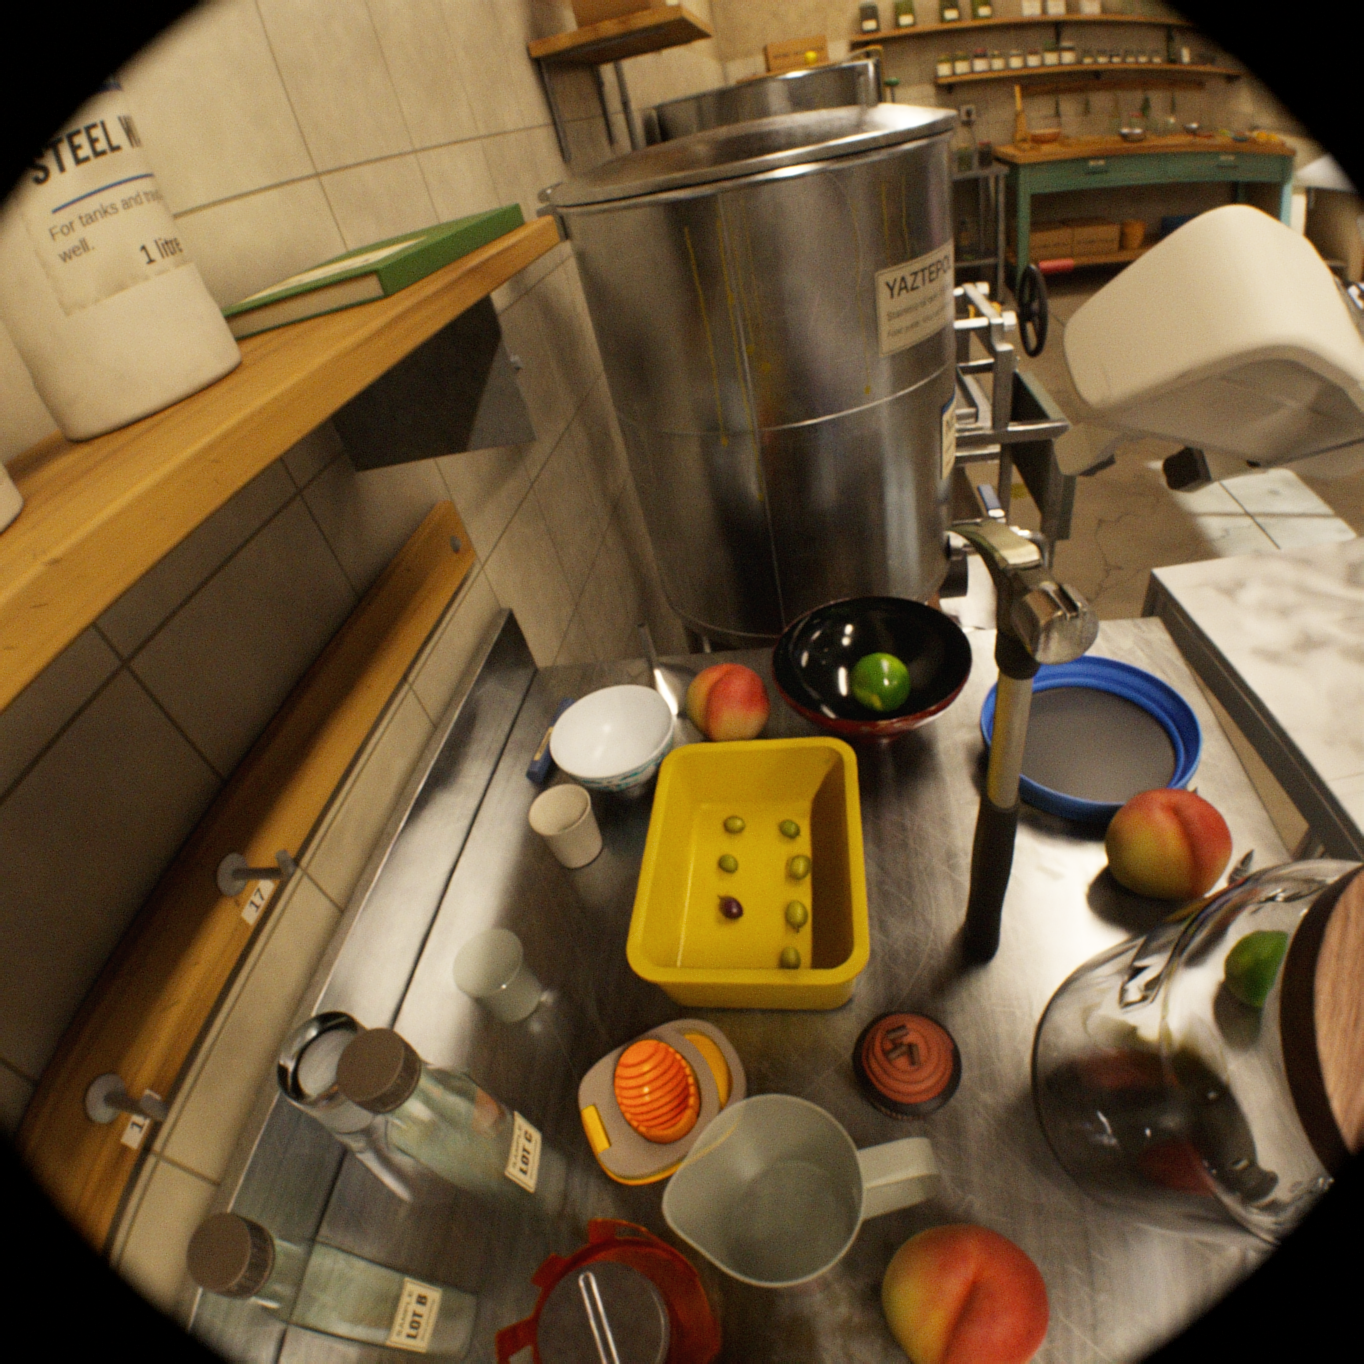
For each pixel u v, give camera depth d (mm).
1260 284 181
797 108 1566
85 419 260
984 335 1346
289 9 493
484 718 738
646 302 757
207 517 213
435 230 467
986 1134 410
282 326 375
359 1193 451
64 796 333
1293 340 178
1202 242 190
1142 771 577
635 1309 333
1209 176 3547
